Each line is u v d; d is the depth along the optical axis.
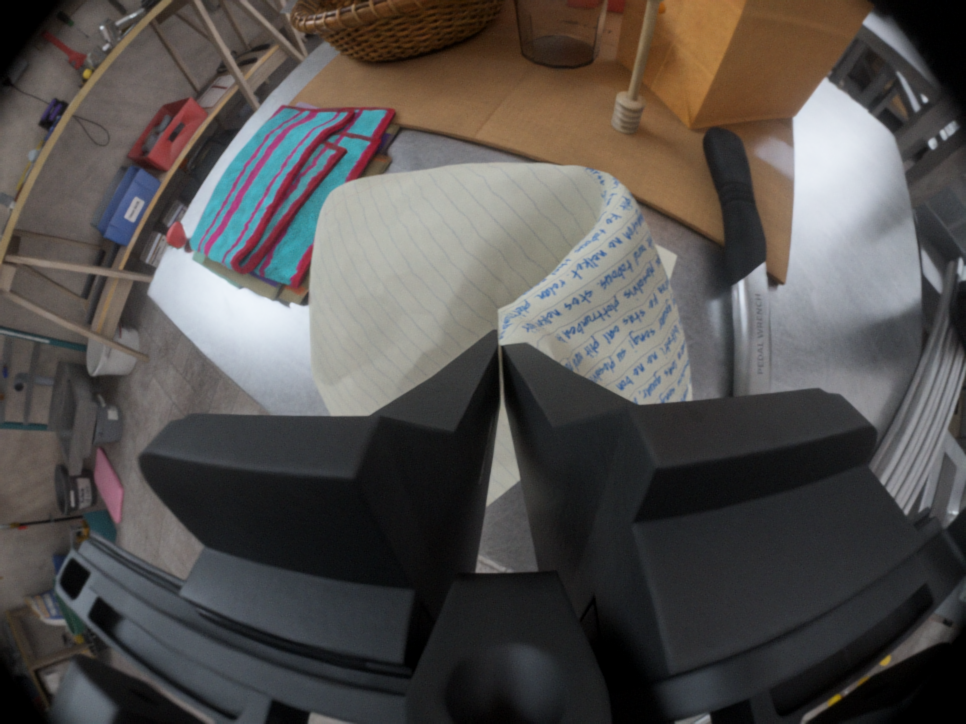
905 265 0.129
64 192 0.639
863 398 0.134
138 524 0.974
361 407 0.166
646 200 0.174
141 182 0.730
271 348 0.210
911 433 0.105
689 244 0.172
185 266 0.245
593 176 0.102
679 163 0.173
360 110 0.215
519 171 0.110
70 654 0.607
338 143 0.204
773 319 0.156
